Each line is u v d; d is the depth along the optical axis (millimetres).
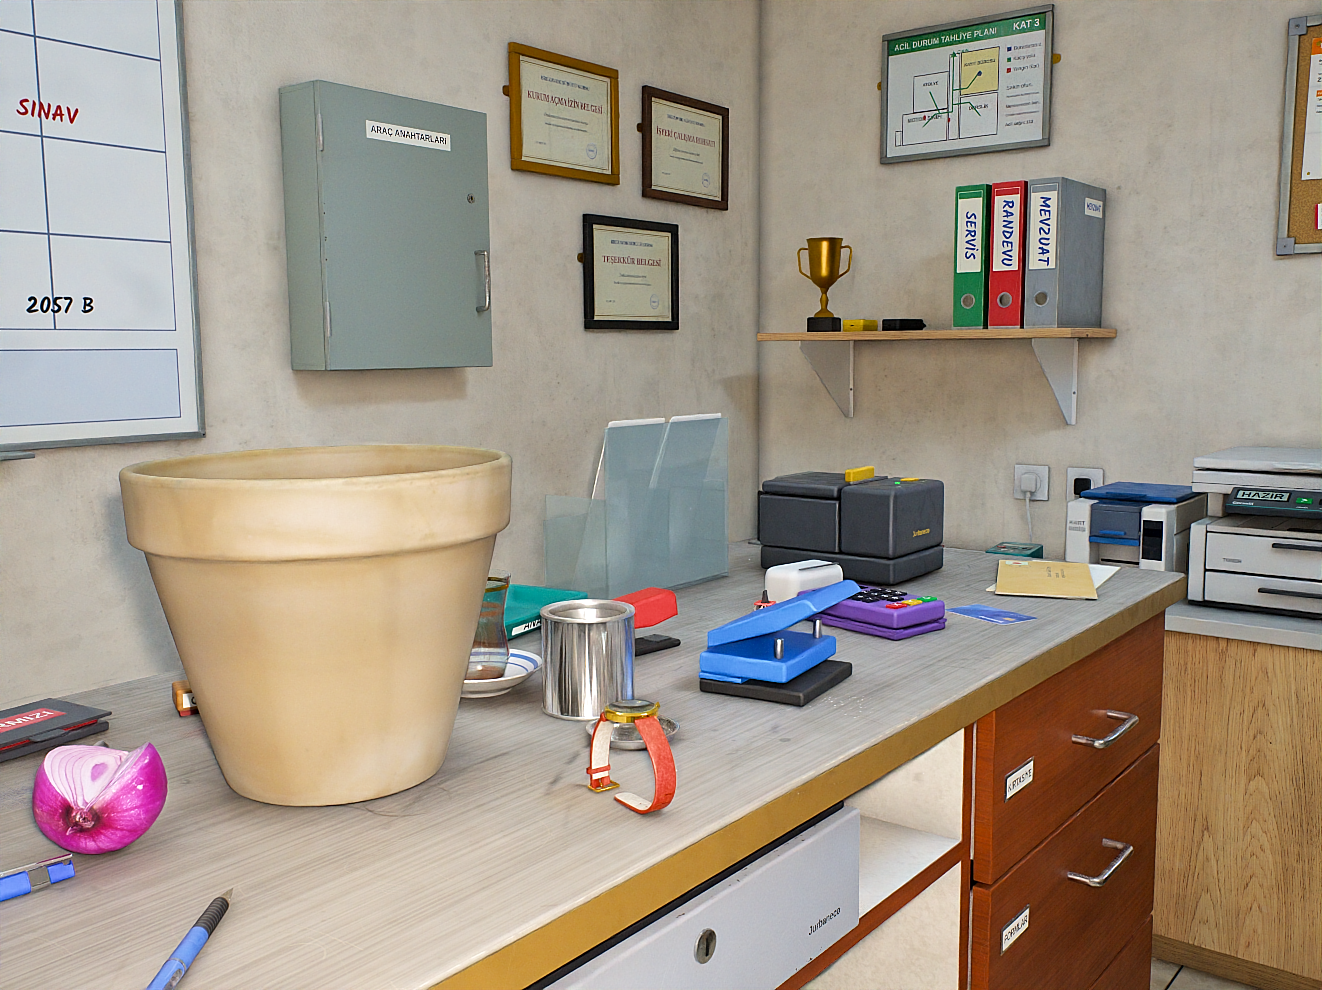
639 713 745
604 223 2844
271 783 756
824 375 3144
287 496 686
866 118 3148
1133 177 2752
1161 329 2747
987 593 1403
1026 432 2965
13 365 1824
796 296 3331
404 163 2248
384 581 723
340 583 712
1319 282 2543
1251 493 2297
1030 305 2631
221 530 692
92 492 1944
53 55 1840
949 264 3046
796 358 3350
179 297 2025
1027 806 1168
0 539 1838
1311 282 2552
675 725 897
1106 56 2763
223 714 751
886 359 3180
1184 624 2297
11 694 1867
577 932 633
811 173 3264
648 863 681
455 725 927
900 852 1073
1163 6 2679
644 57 2943
